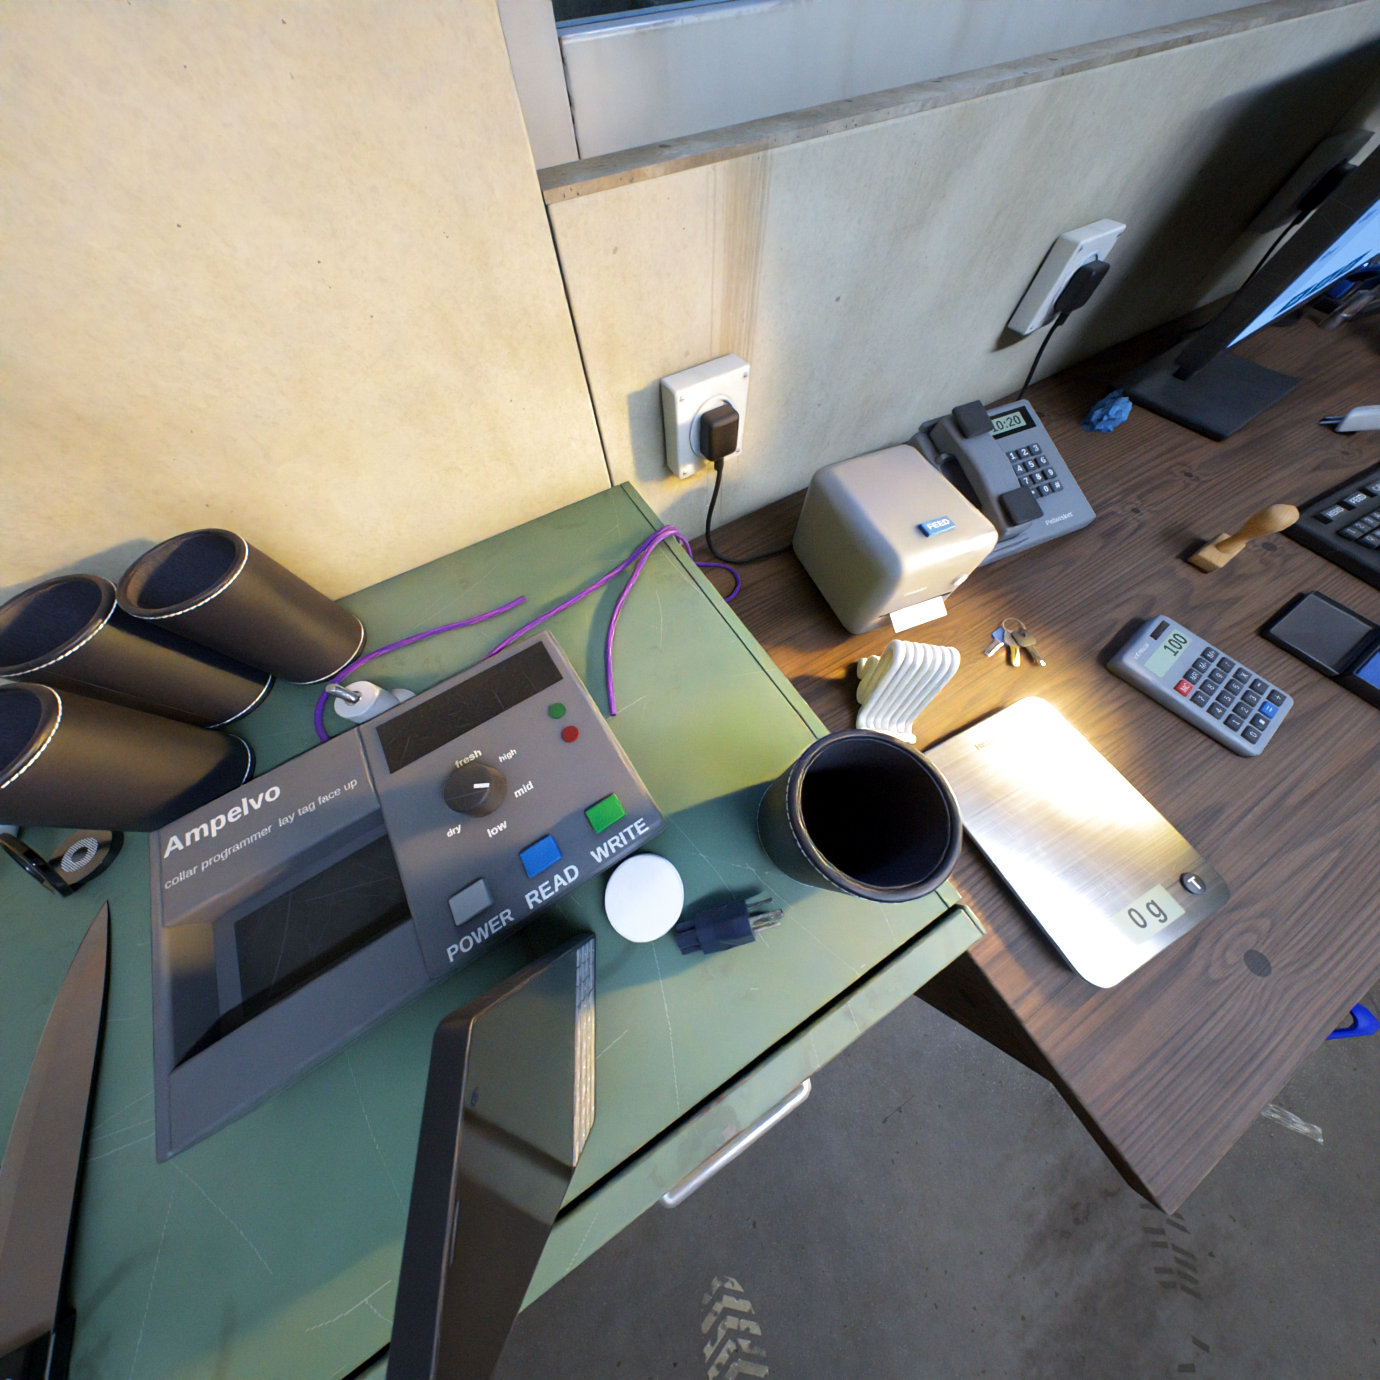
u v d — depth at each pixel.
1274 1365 0.657
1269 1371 0.655
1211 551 0.465
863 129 0.277
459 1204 0.093
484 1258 0.100
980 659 0.433
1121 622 0.446
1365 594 0.450
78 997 0.224
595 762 0.229
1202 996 0.300
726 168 0.257
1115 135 0.378
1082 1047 0.290
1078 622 0.449
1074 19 0.323
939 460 0.481
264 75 0.163
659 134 0.258
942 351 0.491
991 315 0.485
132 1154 0.197
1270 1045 0.286
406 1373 0.080
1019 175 0.361
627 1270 0.730
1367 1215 0.724
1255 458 0.555
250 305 0.206
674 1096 0.198
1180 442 0.576
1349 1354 0.659
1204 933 0.317
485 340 0.264
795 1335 0.690
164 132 0.162
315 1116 0.200
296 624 0.271
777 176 0.273
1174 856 0.326
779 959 0.222
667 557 0.357
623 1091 0.200
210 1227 0.185
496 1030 0.117
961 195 0.349
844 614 0.421
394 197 0.202
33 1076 0.209
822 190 0.293
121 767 0.216
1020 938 0.320
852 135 0.276
